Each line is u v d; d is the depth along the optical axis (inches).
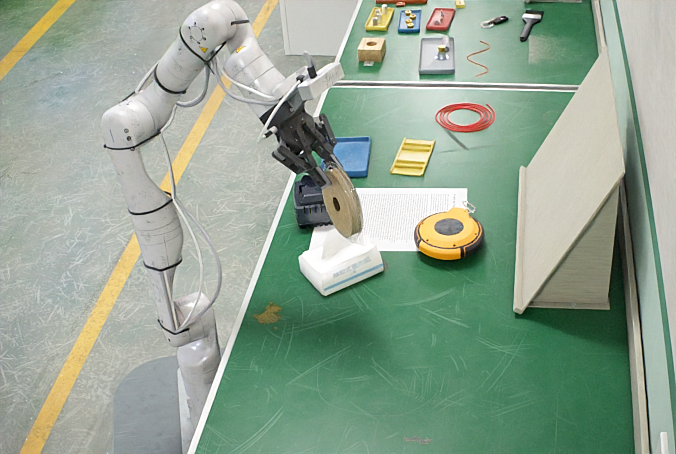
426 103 91.16
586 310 66.20
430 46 100.63
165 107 70.41
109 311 116.82
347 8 161.95
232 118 153.01
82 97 163.93
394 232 75.19
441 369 62.83
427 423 59.12
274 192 135.06
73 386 106.52
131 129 69.42
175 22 186.38
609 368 61.48
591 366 61.79
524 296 66.68
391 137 86.64
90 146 149.85
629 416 57.95
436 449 57.36
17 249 128.89
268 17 184.08
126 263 124.43
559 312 66.29
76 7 198.86
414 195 79.02
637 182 67.04
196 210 133.01
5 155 150.19
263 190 135.69
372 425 59.36
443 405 60.24
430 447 57.53
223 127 150.93
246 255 123.93
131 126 69.39
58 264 125.40
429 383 61.90
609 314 65.65
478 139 85.30
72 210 135.55
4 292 121.35
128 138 69.57
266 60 63.09
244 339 66.62
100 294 119.66
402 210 77.46
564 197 67.39
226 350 65.85
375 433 58.80
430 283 69.95
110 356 110.25
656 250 56.13
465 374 62.28
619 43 81.32
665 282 51.98
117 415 86.08
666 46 53.05
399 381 62.26
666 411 48.75
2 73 175.77
